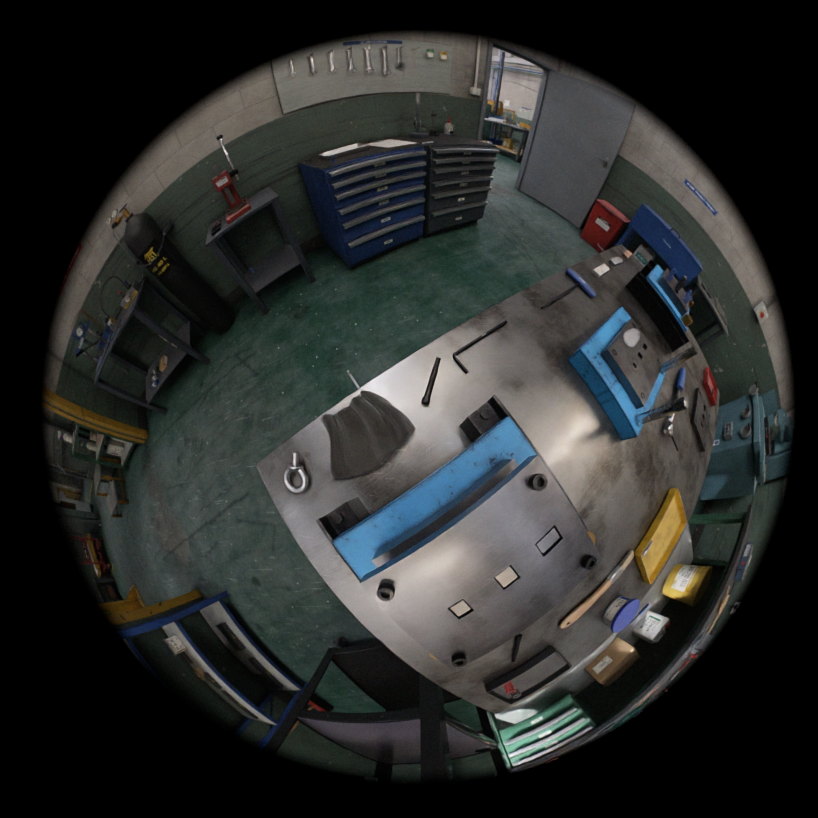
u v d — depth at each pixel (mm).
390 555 188
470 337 386
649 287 372
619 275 467
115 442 794
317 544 296
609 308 421
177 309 938
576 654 206
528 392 359
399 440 325
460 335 387
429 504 230
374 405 334
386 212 1046
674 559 634
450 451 335
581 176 1120
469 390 360
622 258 502
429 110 676
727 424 628
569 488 316
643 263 1176
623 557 270
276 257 1214
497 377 366
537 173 1492
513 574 139
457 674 219
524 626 122
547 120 723
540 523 149
